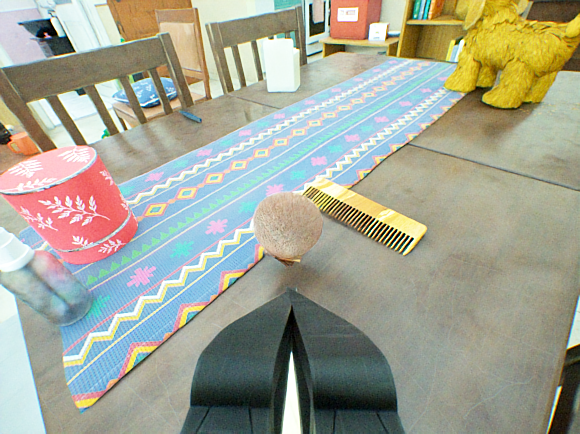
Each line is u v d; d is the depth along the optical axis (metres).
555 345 0.224
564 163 0.410
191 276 0.310
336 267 0.304
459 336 0.237
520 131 0.494
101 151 0.598
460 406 0.200
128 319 0.276
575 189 0.368
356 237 0.335
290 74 0.754
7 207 0.461
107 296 0.300
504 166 0.418
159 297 0.293
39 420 0.382
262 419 0.060
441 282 0.278
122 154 0.576
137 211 0.415
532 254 0.293
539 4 1.186
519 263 0.286
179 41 1.876
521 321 0.241
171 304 0.284
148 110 1.790
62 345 0.264
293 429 0.135
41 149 0.629
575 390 0.354
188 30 1.754
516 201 0.357
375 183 0.416
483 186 0.387
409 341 0.237
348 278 0.292
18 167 0.308
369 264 0.303
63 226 0.299
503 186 0.382
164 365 0.241
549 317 0.242
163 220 0.393
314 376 0.063
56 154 0.326
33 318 0.291
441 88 0.689
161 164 0.526
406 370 0.221
